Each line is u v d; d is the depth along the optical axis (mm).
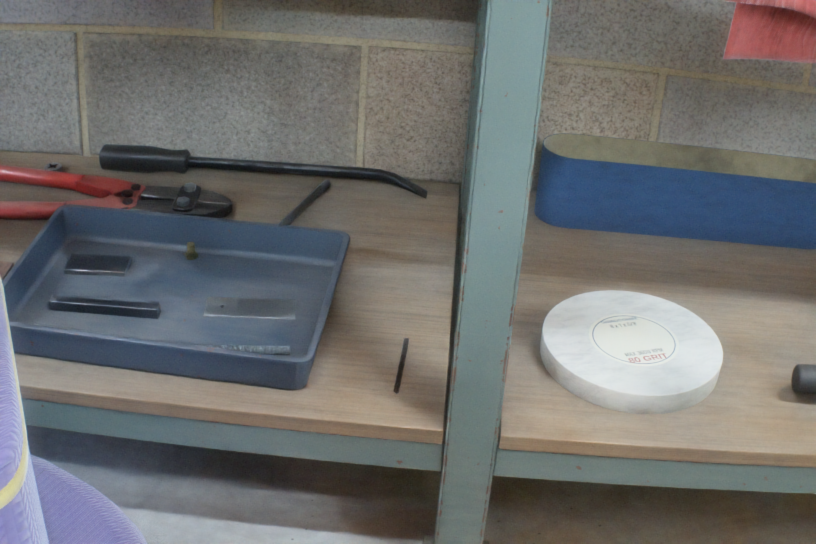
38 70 1514
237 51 1489
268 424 1089
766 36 839
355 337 1205
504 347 1024
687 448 1078
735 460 1084
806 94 1473
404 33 1465
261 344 1175
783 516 1308
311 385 1127
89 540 956
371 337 1208
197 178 1503
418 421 1089
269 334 1192
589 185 1418
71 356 1118
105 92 1528
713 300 1321
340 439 1096
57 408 1100
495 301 999
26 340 1112
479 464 1098
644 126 1513
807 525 1294
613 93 1491
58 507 988
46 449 1322
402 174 1573
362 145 1558
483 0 1351
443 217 1452
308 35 1477
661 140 1523
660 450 1081
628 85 1484
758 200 1418
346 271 1321
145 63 1503
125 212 1319
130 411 1093
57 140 1571
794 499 1336
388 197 1490
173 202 1389
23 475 673
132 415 1098
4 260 1288
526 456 1095
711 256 1415
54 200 1425
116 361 1115
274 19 1463
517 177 935
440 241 1397
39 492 1002
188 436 1107
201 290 1256
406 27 1460
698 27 1434
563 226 1450
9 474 656
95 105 1540
